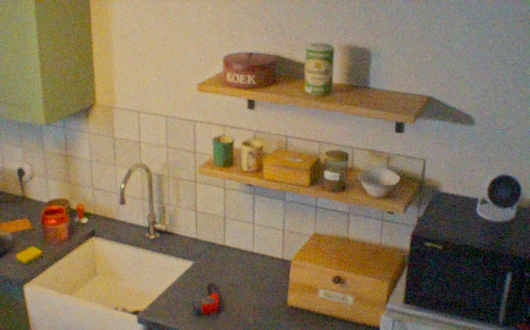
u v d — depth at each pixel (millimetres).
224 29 2778
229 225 3082
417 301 2231
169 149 3070
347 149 2738
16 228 3223
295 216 2935
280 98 2505
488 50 2407
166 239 3169
